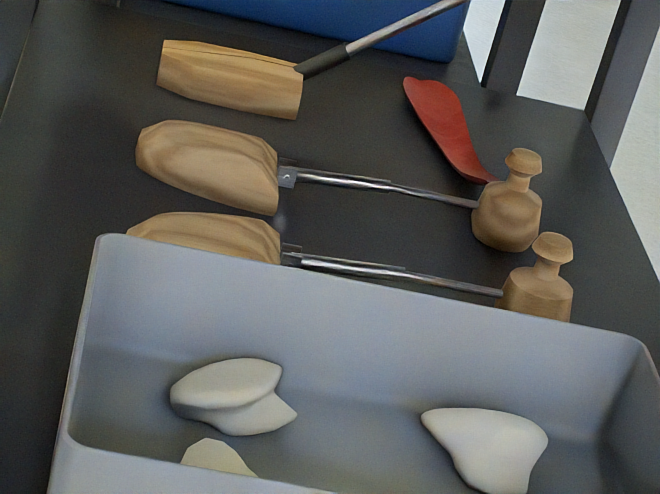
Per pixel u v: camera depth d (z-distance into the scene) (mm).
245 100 1256
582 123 1417
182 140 1123
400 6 1570
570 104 2029
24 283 966
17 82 1209
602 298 1132
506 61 1556
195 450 800
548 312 1035
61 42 1294
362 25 1577
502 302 1047
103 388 885
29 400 865
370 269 1035
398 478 878
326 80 1361
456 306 918
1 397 861
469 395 944
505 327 926
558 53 2187
